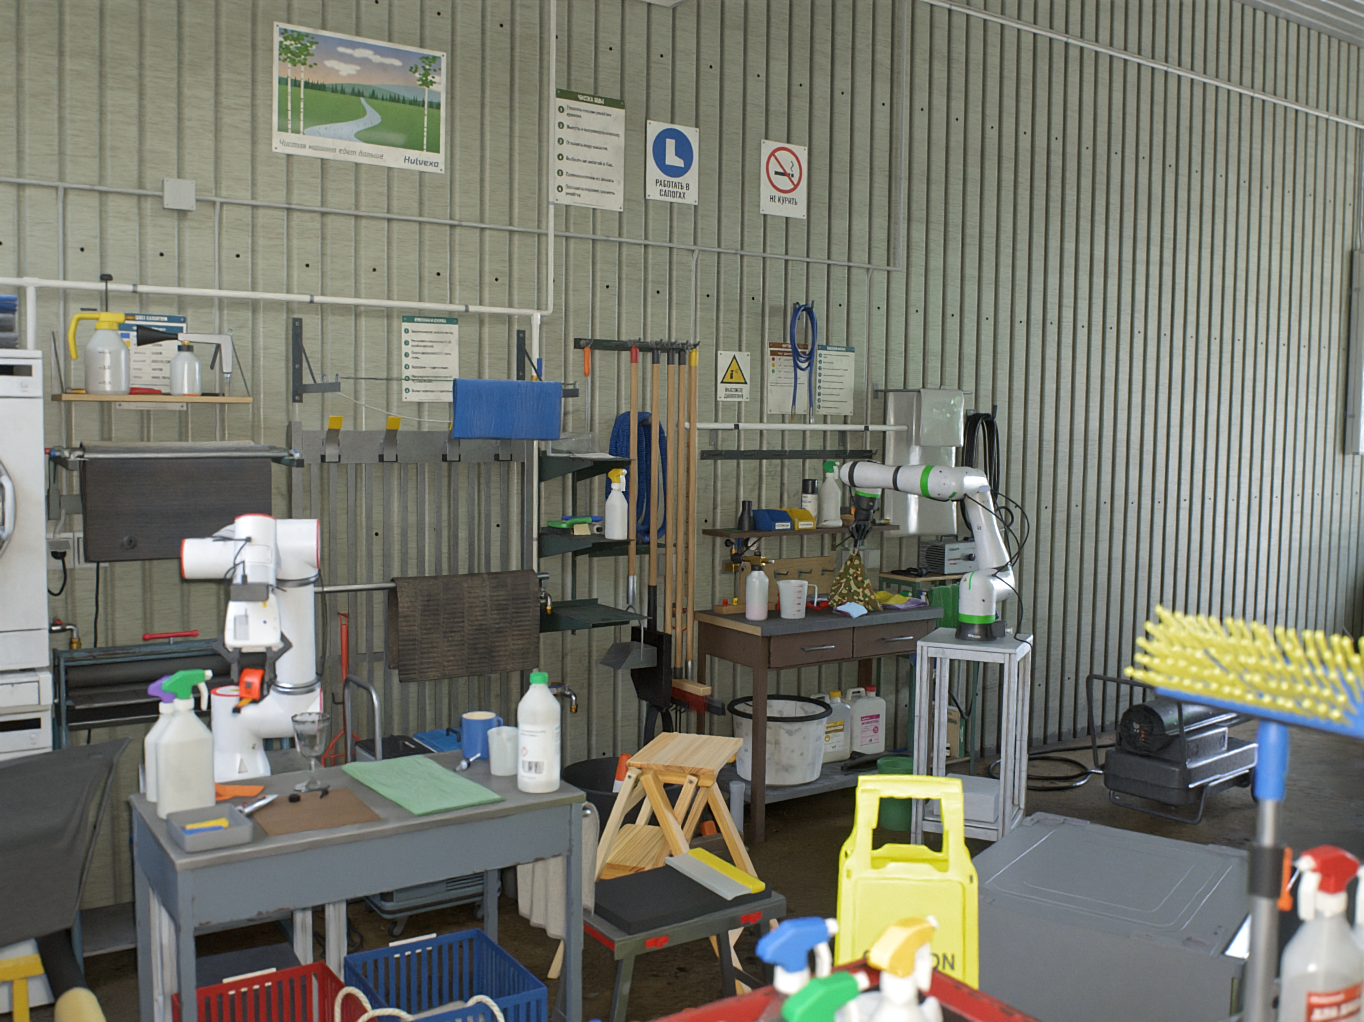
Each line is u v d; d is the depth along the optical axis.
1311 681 1.233
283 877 2.236
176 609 3.946
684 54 4.852
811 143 5.237
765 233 5.139
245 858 2.183
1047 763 5.963
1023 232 5.972
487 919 2.922
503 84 4.442
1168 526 6.756
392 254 4.269
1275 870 1.320
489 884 2.916
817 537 5.386
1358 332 7.621
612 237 4.707
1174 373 6.697
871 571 5.573
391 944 2.777
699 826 4.777
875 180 5.434
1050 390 6.151
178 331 3.889
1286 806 5.290
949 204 5.690
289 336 4.098
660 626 4.970
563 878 2.720
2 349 3.154
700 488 5.032
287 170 4.054
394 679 4.375
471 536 4.417
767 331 5.166
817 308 5.302
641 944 2.841
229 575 2.486
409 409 4.333
